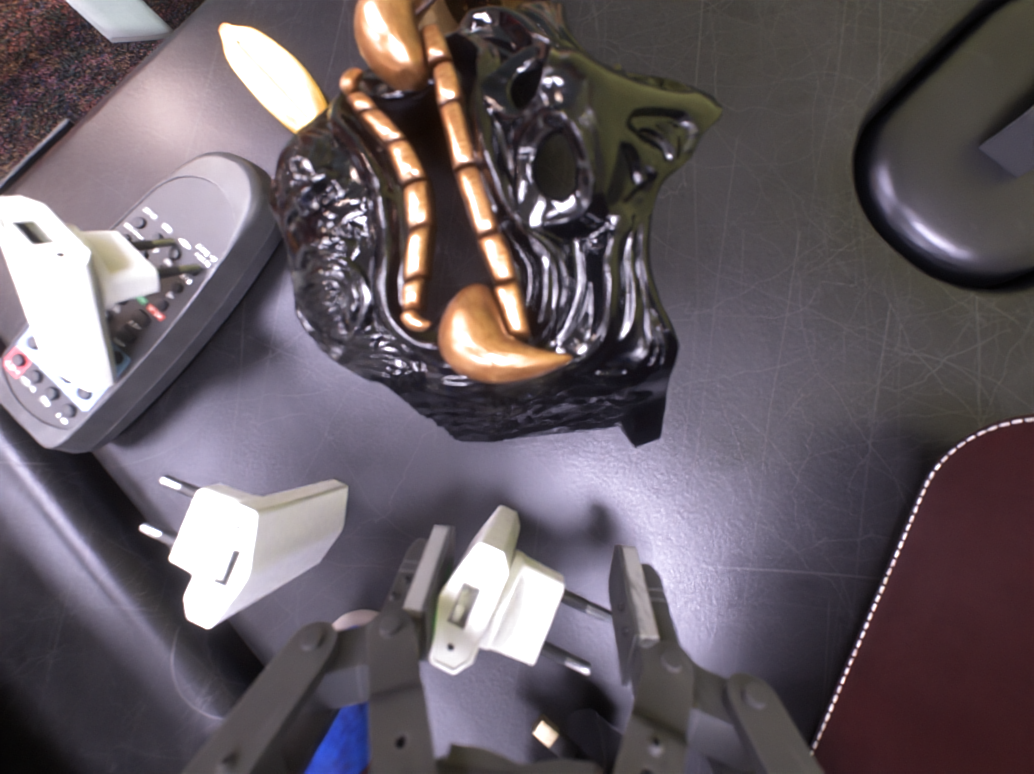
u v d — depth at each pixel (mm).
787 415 194
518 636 142
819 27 209
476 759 89
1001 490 154
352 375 211
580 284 135
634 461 197
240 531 140
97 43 1134
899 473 188
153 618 213
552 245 125
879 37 207
